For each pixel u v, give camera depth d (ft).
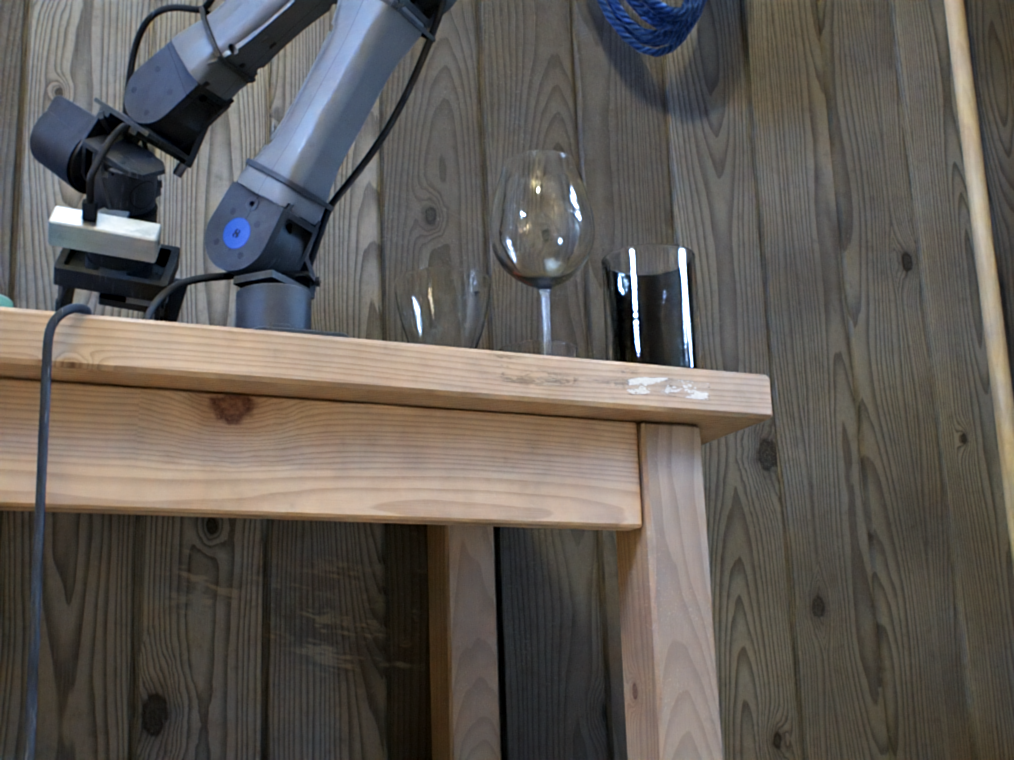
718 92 6.147
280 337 3.211
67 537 4.562
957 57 6.479
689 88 6.084
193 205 5.010
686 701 3.542
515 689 5.091
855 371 6.115
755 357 5.893
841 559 5.835
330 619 4.863
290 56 5.311
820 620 5.719
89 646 4.512
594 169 5.774
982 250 6.248
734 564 5.609
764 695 5.525
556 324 5.525
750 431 5.794
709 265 5.905
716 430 3.858
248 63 4.079
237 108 5.170
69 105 4.184
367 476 3.343
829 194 6.277
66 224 3.925
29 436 3.040
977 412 6.342
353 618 4.900
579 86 5.844
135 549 4.670
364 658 4.883
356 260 5.227
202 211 5.019
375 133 5.386
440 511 3.401
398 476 3.377
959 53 6.477
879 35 6.641
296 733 4.724
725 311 5.884
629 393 3.569
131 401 3.150
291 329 3.531
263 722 4.712
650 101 5.978
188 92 4.043
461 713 4.707
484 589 4.847
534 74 5.760
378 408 3.396
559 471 3.563
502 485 3.487
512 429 3.535
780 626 5.632
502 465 3.500
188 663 4.629
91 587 4.557
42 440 2.894
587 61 5.889
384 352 3.311
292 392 3.282
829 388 6.019
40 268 4.730
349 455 3.337
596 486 3.598
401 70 5.500
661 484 3.662
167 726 4.555
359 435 3.359
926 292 6.383
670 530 3.640
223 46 4.012
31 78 4.871
